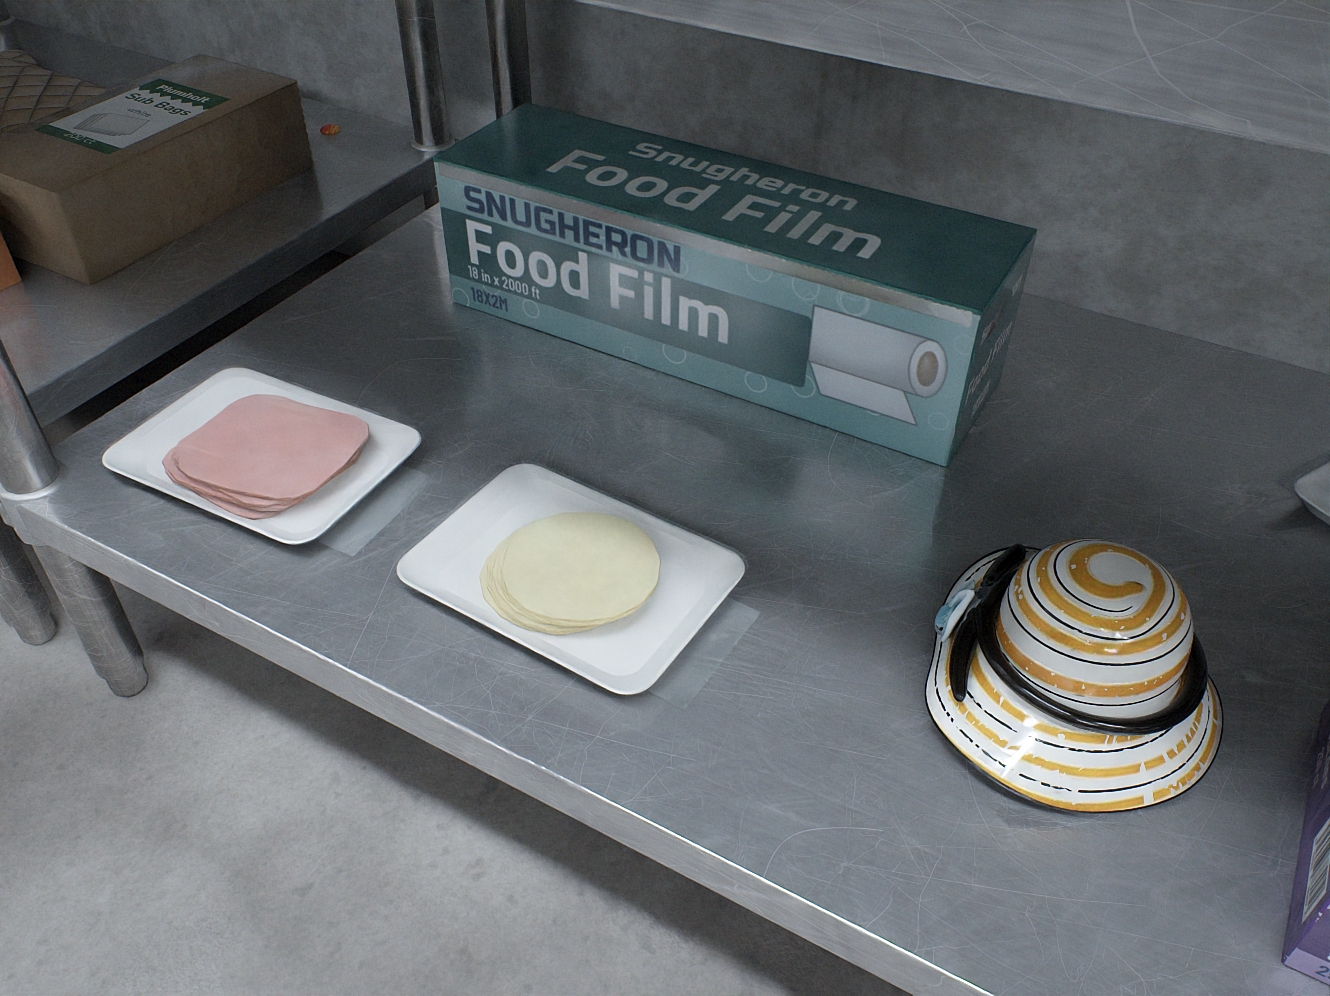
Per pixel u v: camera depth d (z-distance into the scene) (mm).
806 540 835
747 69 1154
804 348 901
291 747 992
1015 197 1091
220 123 1162
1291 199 971
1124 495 877
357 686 742
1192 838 651
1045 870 634
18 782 962
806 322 885
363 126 1380
